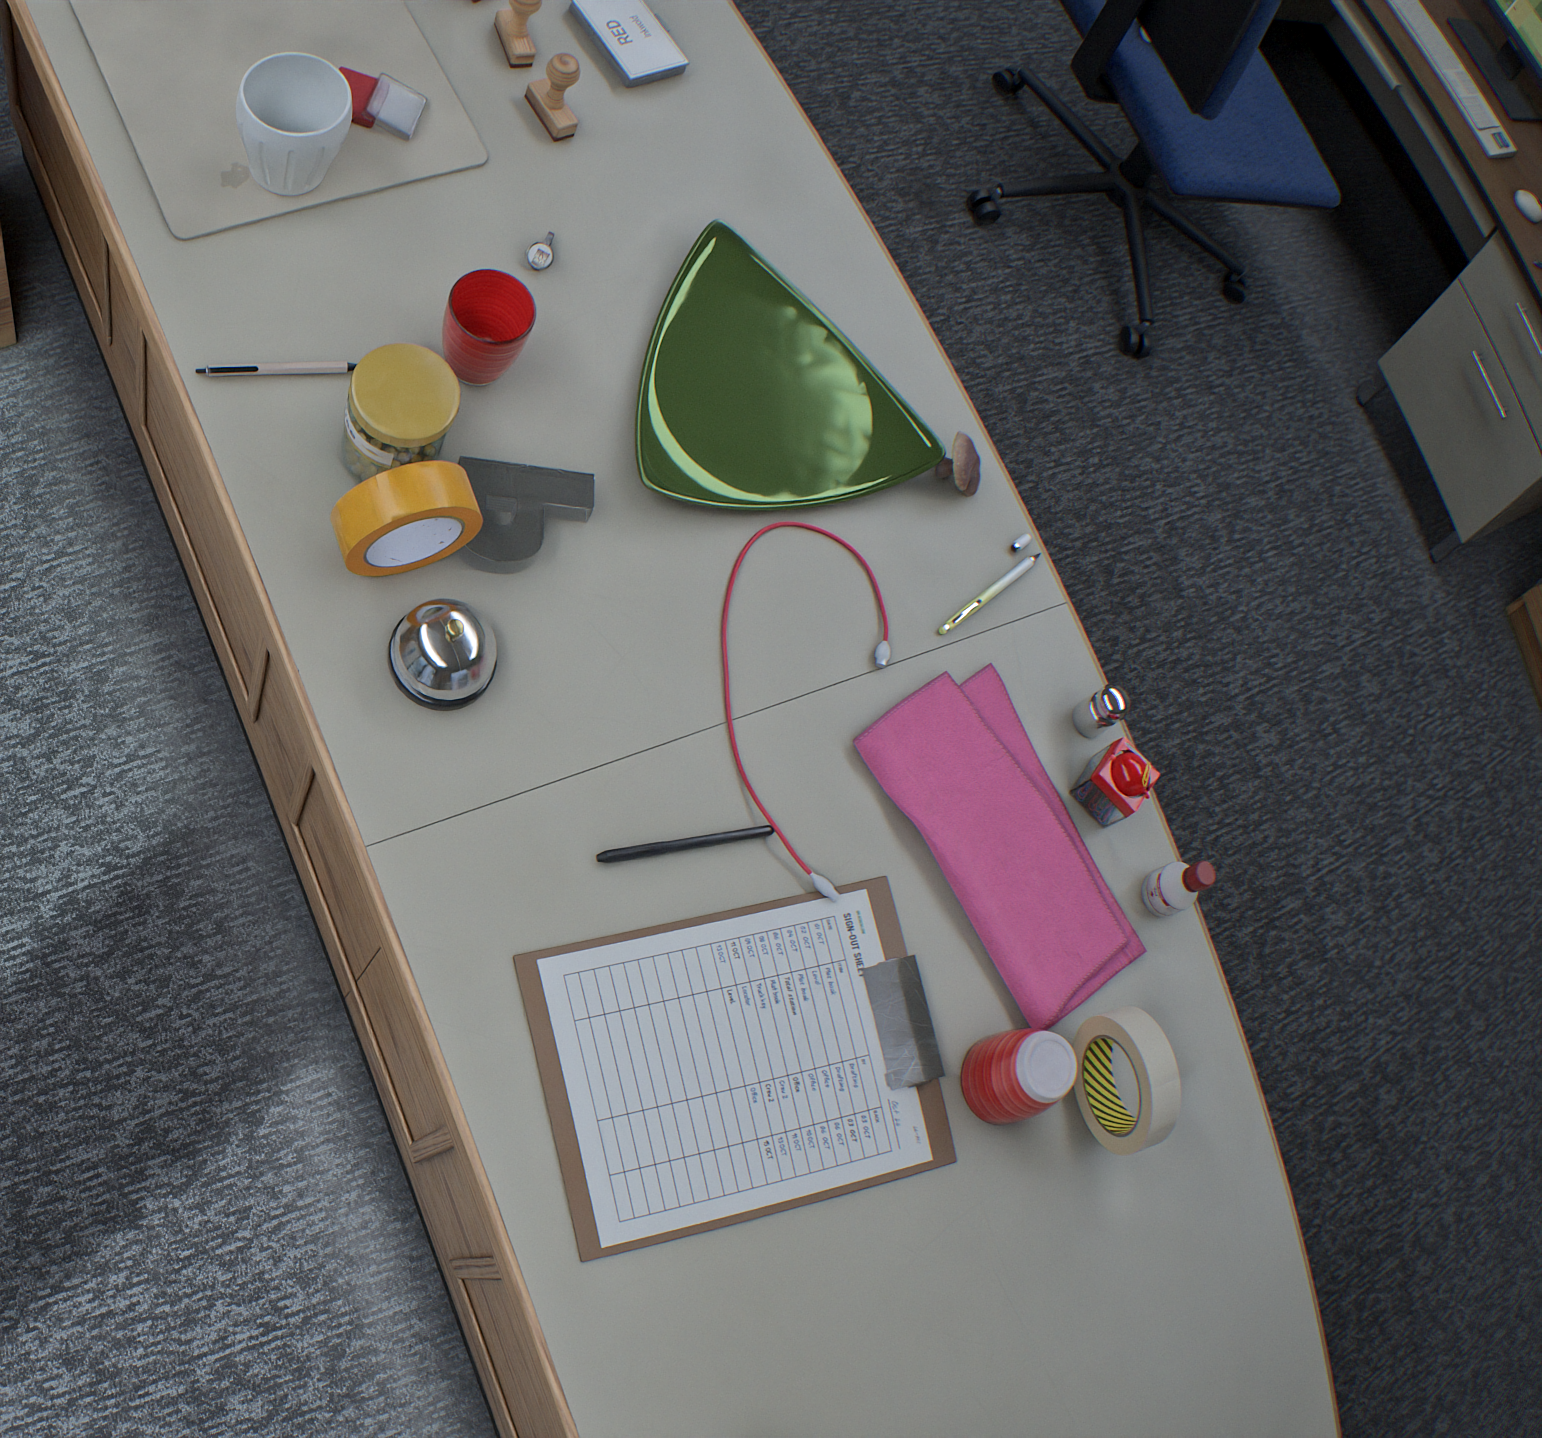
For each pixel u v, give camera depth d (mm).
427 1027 1189
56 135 2042
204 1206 2099
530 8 1339
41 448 2358
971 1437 1110
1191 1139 1162
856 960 1197
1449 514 2377
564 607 1269
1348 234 2533
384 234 1353
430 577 1274
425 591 1272
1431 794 2238
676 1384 1125
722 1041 1182
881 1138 1164
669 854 1220
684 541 1284
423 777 1235
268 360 1321
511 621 1266
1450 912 2187
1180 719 2265
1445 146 1797
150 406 2045
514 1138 1169
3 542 2322
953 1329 1131
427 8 1419
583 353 1325
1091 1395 1115
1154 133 2023
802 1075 1176
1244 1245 1140
